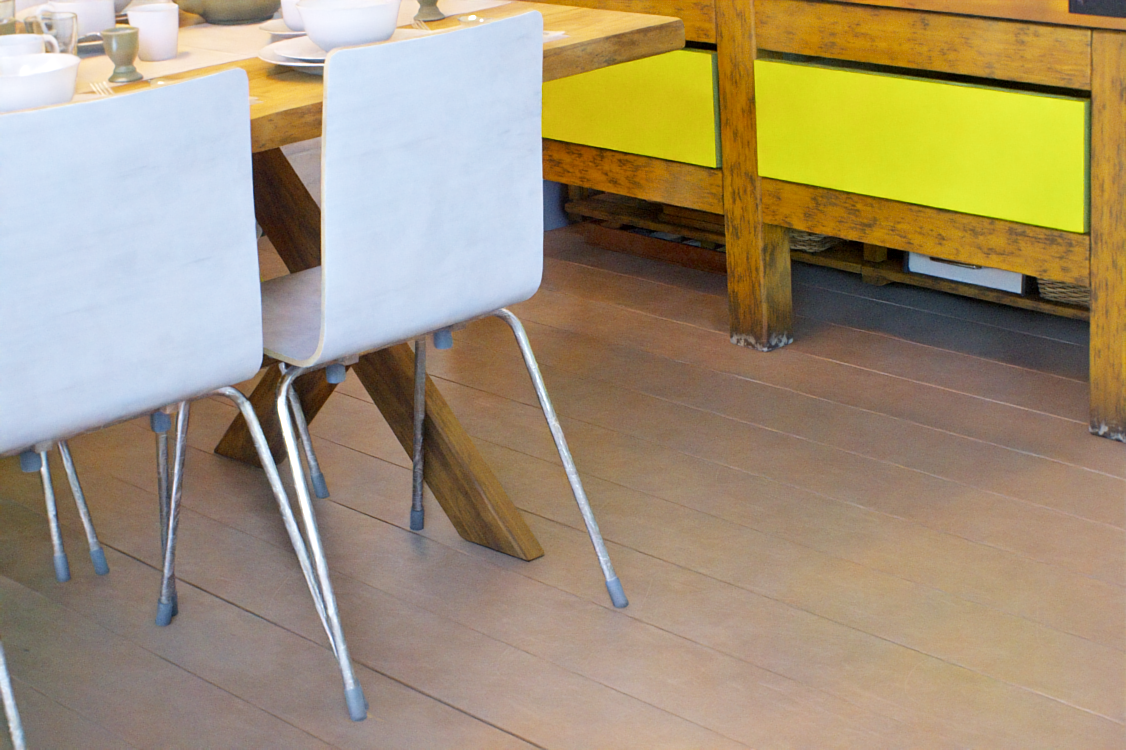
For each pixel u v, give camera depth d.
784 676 2.971
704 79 4.185
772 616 3.148
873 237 3.985
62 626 3.268
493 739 2.854
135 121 2.583
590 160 4.489
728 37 4.123
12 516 3.699
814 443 3.785
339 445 3.923
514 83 2.934
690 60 4.199
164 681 3.073
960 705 2.860
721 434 3.855
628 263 4.907
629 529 3.480
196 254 2.707
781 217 4.139
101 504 3.724
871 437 3.795
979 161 3.757
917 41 3.802
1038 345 4.200
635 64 4.312
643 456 3.778
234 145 2.698
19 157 2.510
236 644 3.172
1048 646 3.004
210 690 3.038
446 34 2.818
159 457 3.142
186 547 3.524
